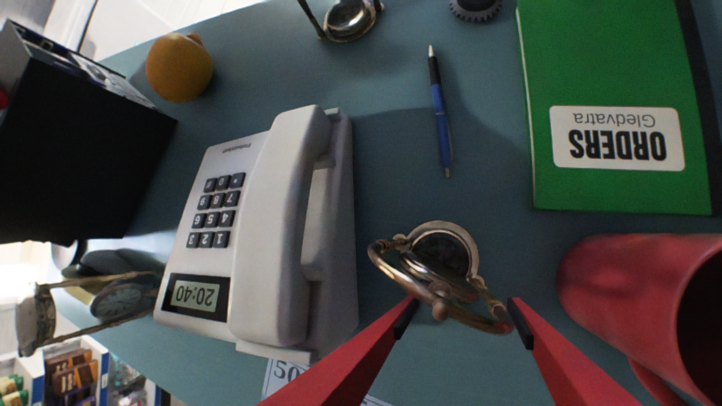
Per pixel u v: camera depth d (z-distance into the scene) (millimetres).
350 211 199
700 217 140
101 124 224
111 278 189
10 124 164
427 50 212
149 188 307
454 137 198
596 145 154
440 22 211
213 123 279
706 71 135
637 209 143
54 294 378
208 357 246
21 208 196
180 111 304
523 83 184
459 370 177
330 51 241
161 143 294
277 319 116
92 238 272
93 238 273
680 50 141
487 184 187
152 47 222
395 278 81
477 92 196
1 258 2122
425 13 217
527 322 61
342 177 186
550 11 171
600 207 150
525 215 177
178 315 171
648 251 96
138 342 286
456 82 201
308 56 249
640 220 152
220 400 237
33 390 810
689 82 138
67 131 201
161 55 222
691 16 140
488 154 189
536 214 174
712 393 77
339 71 235
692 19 139
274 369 220
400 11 224
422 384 183
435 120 203
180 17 1423
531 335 55
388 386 191
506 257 178
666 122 141
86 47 826
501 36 194
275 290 120
